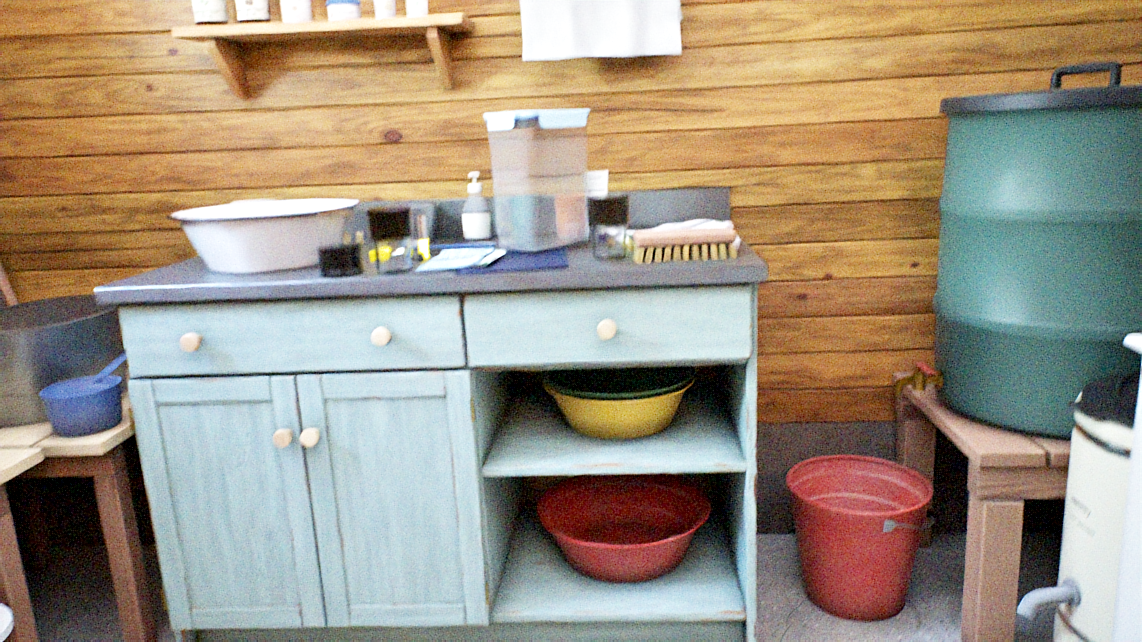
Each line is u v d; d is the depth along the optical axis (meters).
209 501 1.631
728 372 1.813
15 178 2.043
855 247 1.969
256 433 1.591
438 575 1.642
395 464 1.590
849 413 2.068
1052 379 1.549
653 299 1.480
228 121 1.980
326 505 1.613
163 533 1.647
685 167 1.946
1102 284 1.478
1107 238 1.458
